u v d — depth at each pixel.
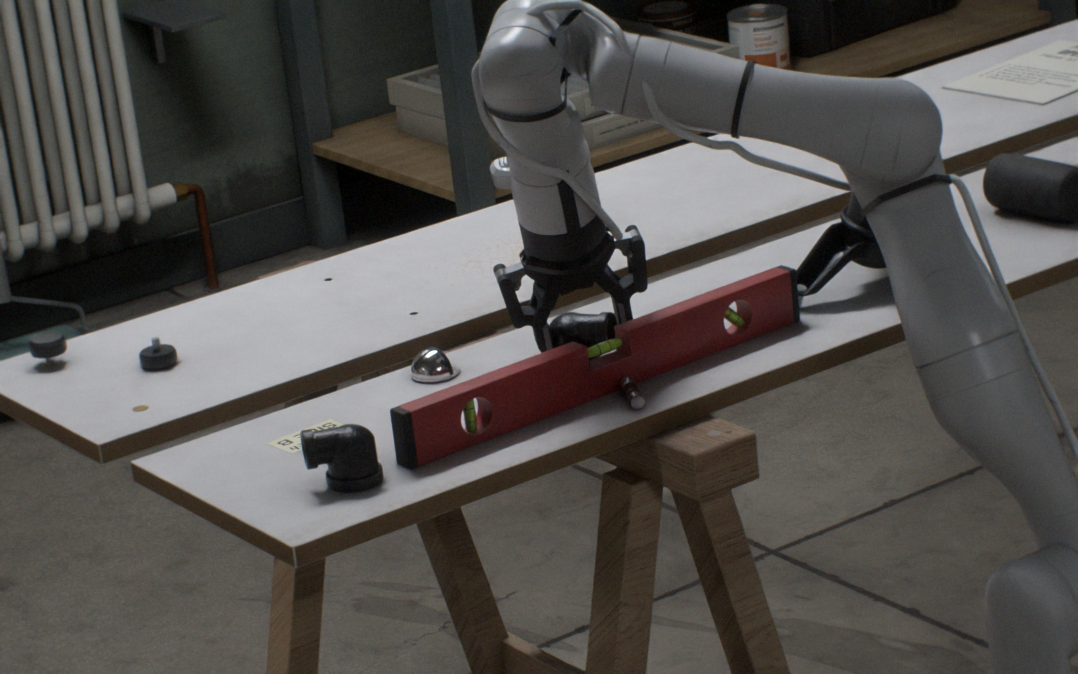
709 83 2.697
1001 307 2.707
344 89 5.785
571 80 5.594
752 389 2.886
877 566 4.246
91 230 5.447
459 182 5.304
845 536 4.347
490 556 4.413
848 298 3.049
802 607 4.153
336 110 5.785
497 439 2.808
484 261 3.270
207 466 2.823
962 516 4.368
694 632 4.118
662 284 3.145
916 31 5.956
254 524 2.688
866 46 5.897
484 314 3.119
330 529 2.660
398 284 3.231
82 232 5.398
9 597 4.463
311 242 5.793
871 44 5.906
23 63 5.267
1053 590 2.666
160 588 4.434
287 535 2.658
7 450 4.996
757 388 2.889
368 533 2.675
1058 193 3.156
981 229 2.755
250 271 5.697
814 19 5.845
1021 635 2.686
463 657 4.123
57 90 5.312
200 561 4.507
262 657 4.189
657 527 2.876
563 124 2.749
